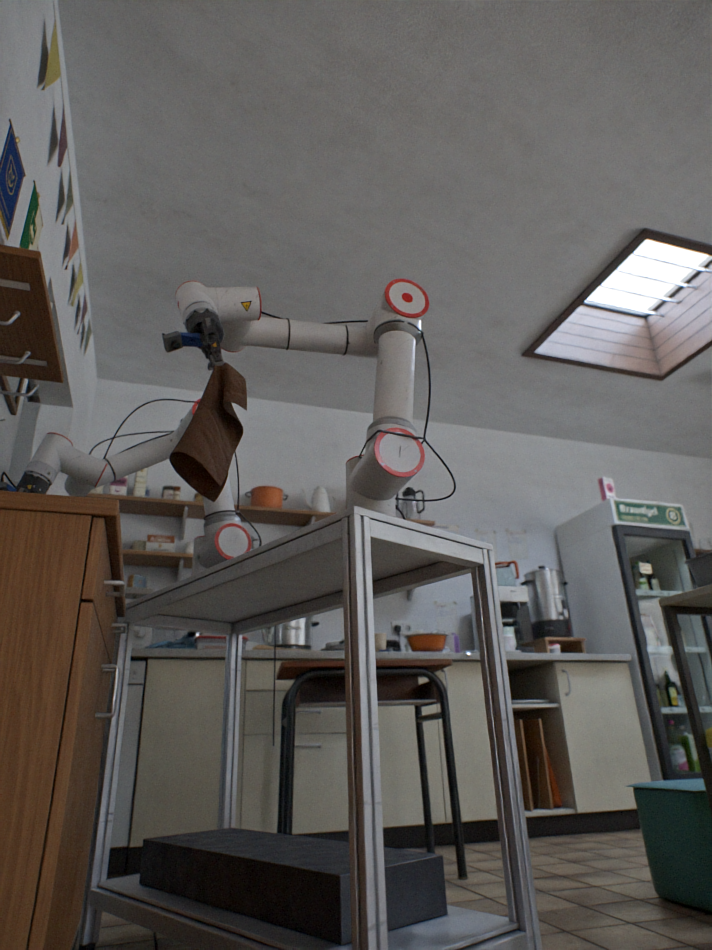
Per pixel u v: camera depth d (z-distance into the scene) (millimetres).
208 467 1129
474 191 2704
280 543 1356
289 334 1578
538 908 1854
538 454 4840
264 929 1169
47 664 919
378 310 1542
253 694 2959
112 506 1035
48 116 1985
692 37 2141
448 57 2168
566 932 1624
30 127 1786
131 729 2750
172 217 2783
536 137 2468
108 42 2090
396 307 1499
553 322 3563
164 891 1515
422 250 3023
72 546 995
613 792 3324
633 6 2043
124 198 2677
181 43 2098
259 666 3018
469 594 4178
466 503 4456
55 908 885
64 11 2003
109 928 1809
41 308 1336
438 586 4131
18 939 793
